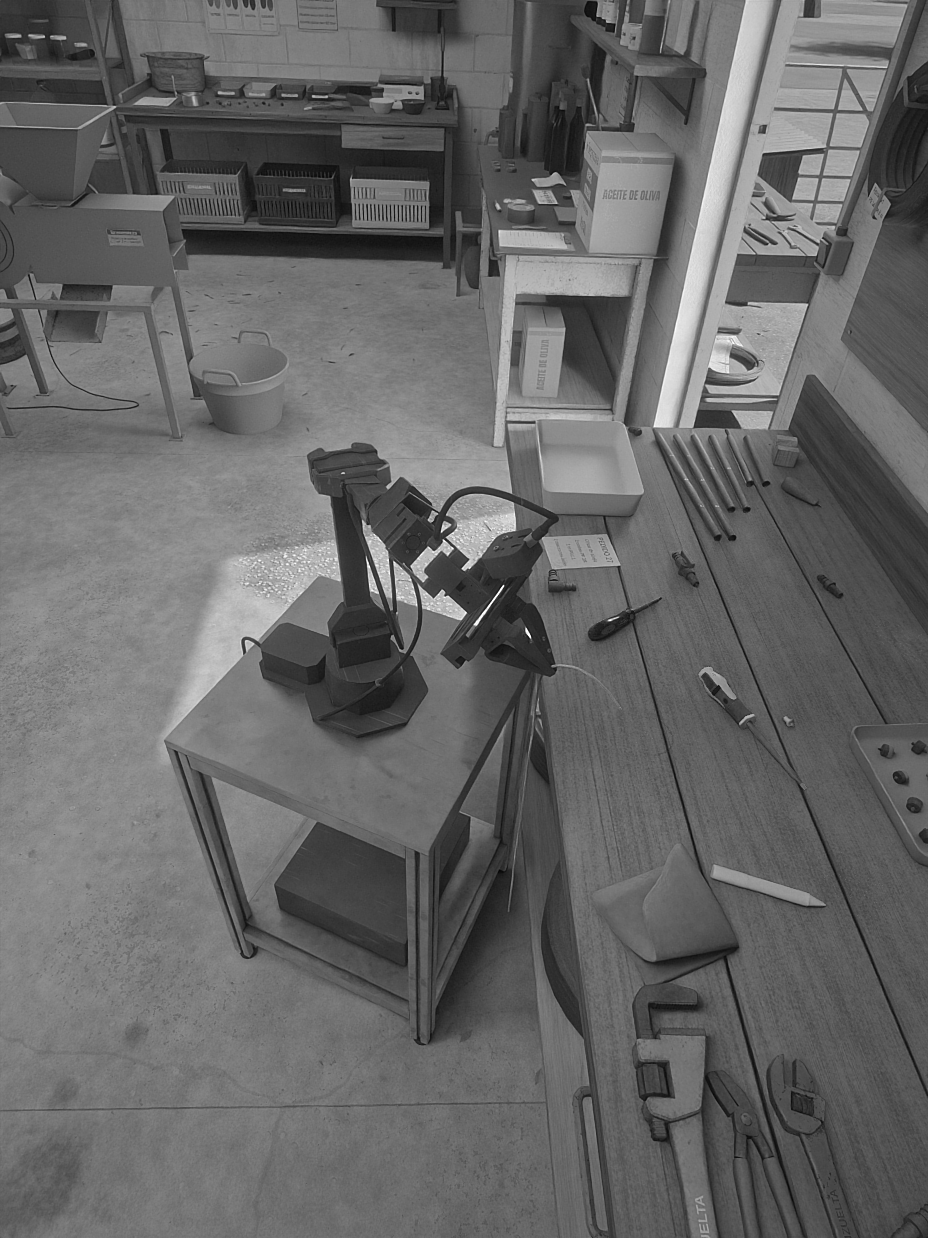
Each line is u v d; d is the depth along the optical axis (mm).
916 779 1120
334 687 1306
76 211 2960
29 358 3626
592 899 969
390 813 1192
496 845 1852
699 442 1799
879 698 1240
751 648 1315
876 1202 748
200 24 4951
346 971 1631
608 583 1430
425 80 5175
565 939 1521
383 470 1057
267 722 1316
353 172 5085
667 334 3023
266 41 5017
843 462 1633
